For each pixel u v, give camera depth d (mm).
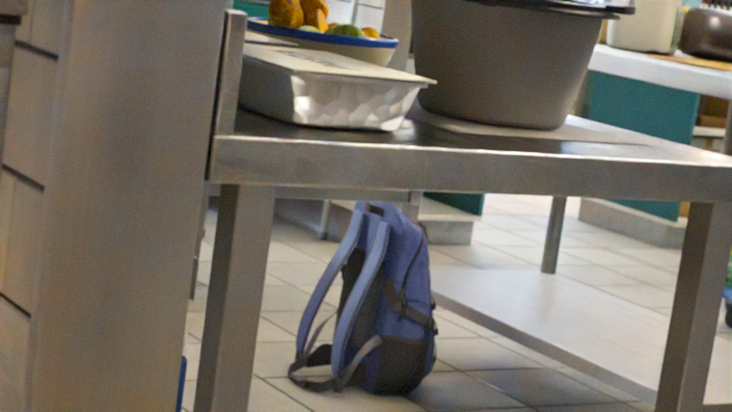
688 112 6512
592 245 6457
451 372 4198
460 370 4232
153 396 1310
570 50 1637
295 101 1413
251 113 1476
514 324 3855
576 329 3895
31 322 1259
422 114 1667
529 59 1620
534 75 1629
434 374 4155
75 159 1229
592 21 1645
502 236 6365
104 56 1224
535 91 1637
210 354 1371
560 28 1619
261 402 3700
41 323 1244
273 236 5705
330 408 3728
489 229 6494
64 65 1217
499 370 4287
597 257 6194
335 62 1512
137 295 1282
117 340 1281
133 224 1267
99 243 1255
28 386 1260
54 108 1231
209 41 1269
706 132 6577
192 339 4164
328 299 4840
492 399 3996
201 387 1383
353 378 3856
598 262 6089
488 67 1624
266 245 1360
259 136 1323
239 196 1337
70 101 1217
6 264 1320
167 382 1314
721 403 3395
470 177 1440
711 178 1600
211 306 1372
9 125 1320
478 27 1614
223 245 1356
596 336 3850
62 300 1249
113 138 1242
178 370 1317
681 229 6646
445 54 1642
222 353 1359
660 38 3730
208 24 1265
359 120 1444
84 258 1251
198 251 4748
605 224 6915
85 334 1265
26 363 1265
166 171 1273
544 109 1652
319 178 1356
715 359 3785
